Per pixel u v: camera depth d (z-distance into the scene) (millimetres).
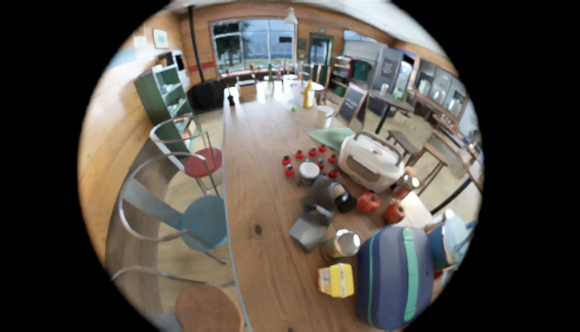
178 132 1758
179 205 1490
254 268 280
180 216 647
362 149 415
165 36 1438
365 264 231
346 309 202
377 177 359
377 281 171
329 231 341
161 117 1489
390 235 222
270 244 322
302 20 2886
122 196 320
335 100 4028
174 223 585
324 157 545
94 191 470
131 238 770
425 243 192
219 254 1141
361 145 428
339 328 169
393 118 3391
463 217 1073
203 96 3337
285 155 504
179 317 293
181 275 944
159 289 778
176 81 1865
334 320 187
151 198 479
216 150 1040
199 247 544
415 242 200
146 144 1331
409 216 347
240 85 1091
